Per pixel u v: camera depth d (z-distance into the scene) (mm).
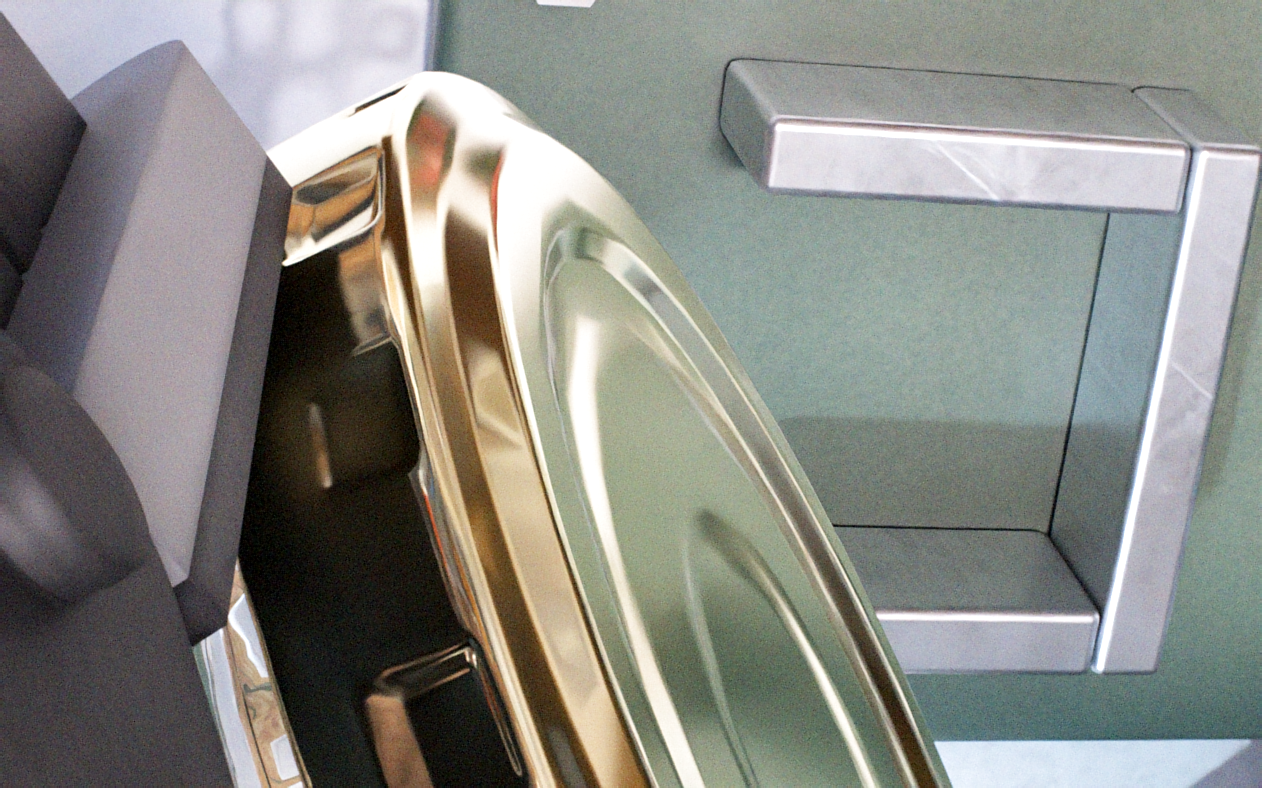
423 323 93
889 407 433
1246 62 419
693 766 96
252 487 90
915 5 406
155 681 58
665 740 91
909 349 429
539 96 402
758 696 112
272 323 95
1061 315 432
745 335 424
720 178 412
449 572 86
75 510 55
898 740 138
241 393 79
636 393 115
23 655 53
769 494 135
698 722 100
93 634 57
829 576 139
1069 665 423
